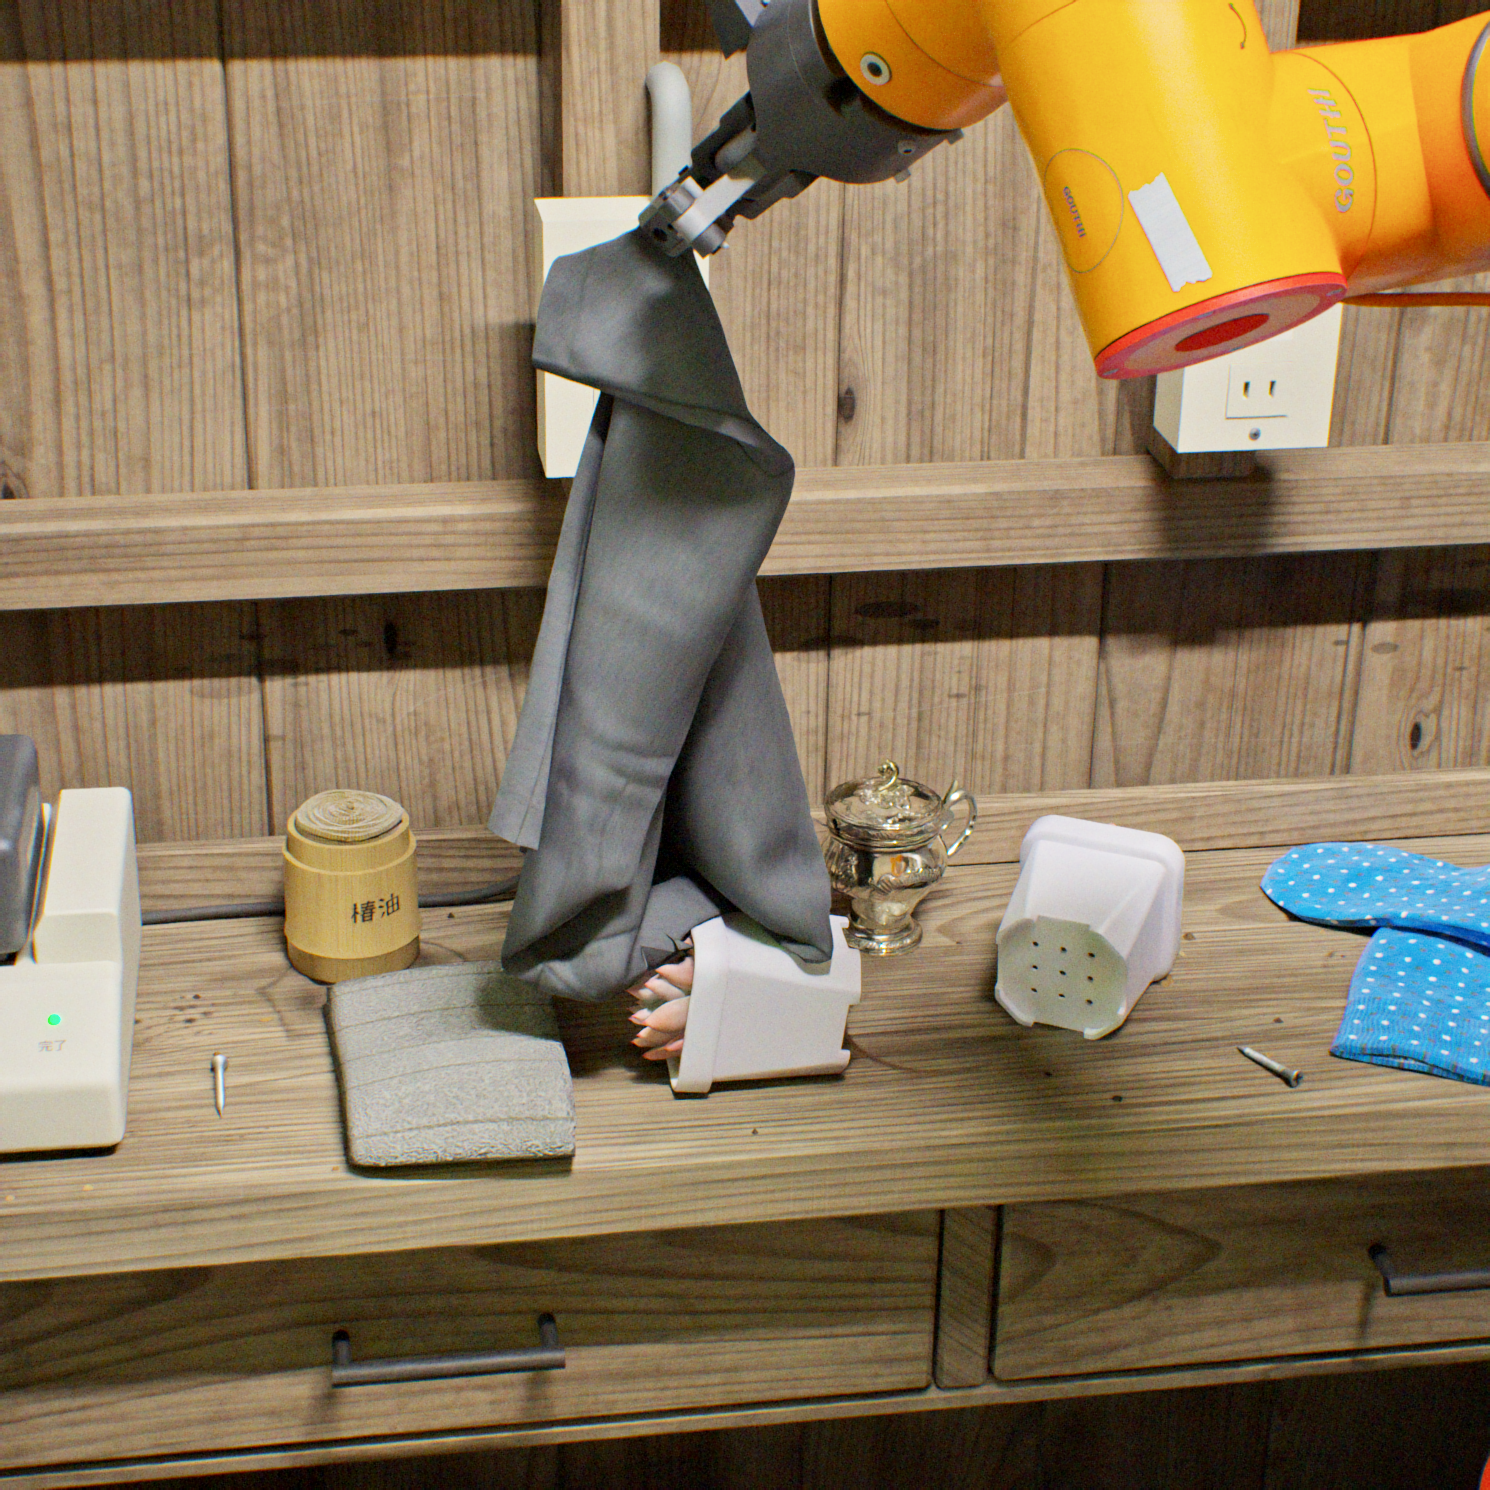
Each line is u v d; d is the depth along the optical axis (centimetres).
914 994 135.0
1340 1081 128.6
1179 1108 126.4
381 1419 129.7
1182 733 156.1
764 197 105.9
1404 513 148.0
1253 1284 134.3
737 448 114.4
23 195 134.0
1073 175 87.2
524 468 143.7
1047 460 147.3
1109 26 86.0
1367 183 88.1
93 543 137.5
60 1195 119.0
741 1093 126.9
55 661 144.0
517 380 141.7
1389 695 157.1
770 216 140.2
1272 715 156.5
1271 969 137.7
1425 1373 178.0
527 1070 123.1
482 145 136.5
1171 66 85.7
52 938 123.7
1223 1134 126.4
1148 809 147.0
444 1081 122.4
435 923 140.5
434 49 134.2
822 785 154.2
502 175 137.2
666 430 114.6
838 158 99.8
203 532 138.2
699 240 102.7
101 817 131.4
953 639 151.4
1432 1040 130.0
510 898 142.9
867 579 149.1
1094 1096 127.2
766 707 122.0
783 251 141.1
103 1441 127.8
